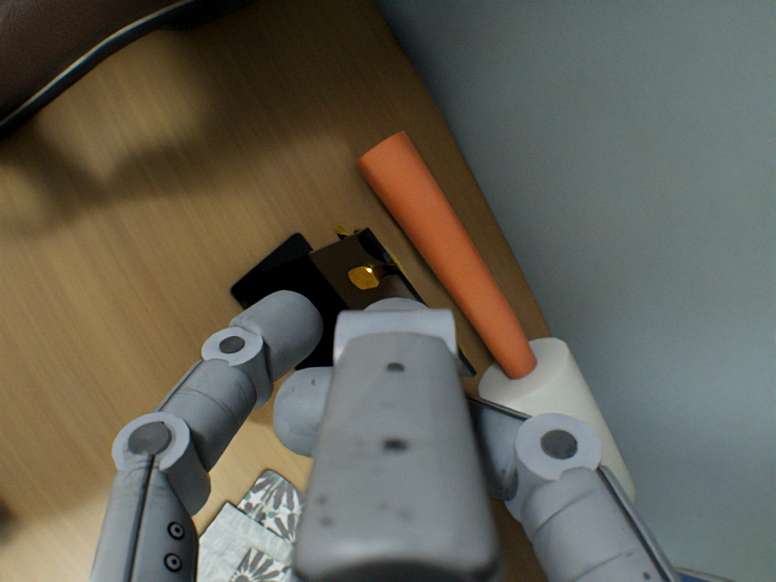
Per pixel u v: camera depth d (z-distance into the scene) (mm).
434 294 232
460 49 240
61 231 153
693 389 236
